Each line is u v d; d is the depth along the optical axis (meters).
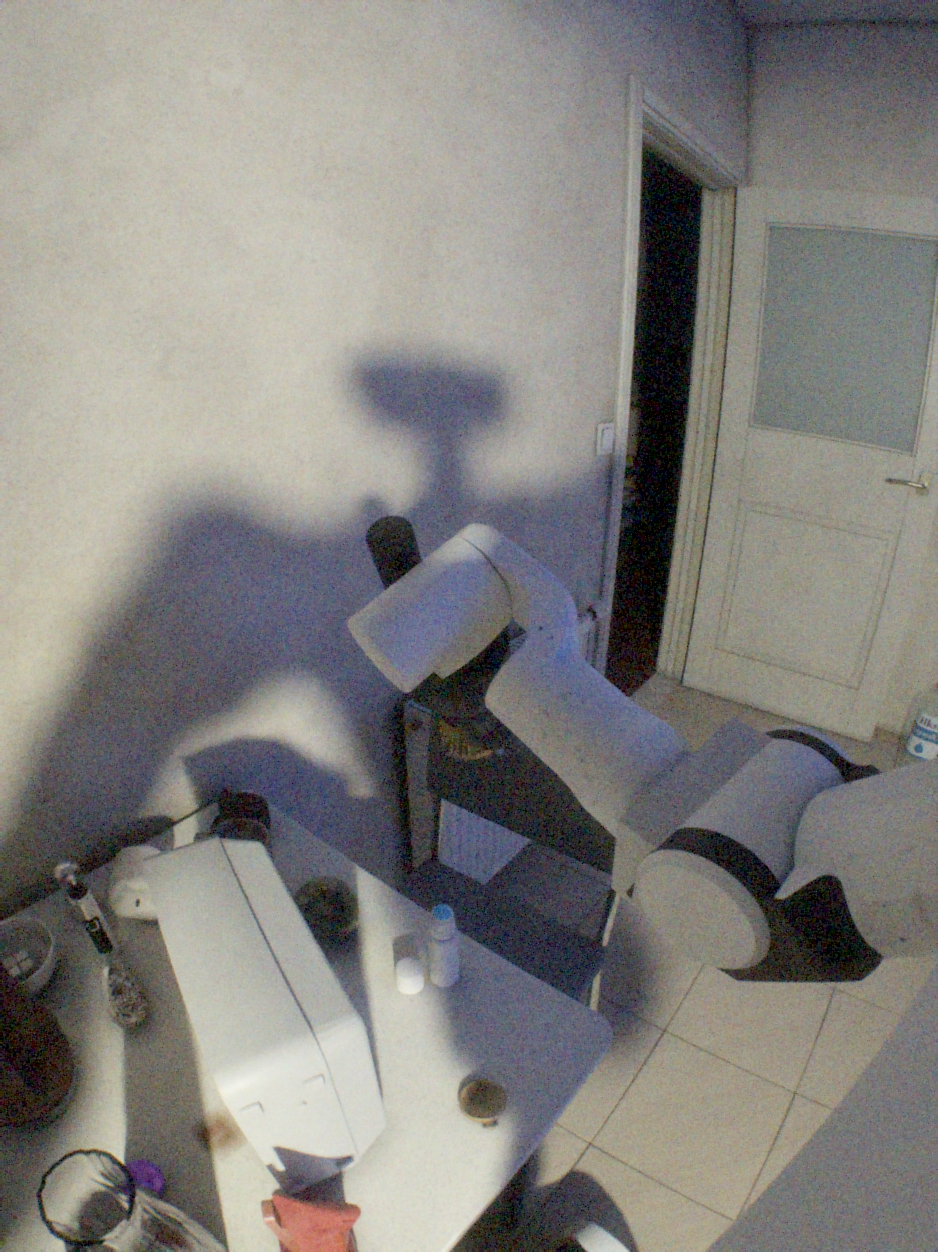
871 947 0.240
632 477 4.783
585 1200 0.947
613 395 1.589
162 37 0.514
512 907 1.073
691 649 2.662
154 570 0.763
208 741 0.903
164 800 0.862
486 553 0.432
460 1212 0.424
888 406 1.892
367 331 0.921
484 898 1.092
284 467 0.881
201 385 0.739
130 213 0.587
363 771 1.212
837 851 0.253
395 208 0.879
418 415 1.064
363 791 1.229
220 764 0.931
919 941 0.219
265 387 0.814
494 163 1.006
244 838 0.760
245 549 0.869
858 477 2.026
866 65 1.544
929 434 1.827
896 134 1.604
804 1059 1.186
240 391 0.786
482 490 1.266
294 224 0.758
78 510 0.660
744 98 1.821
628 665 2.924
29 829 0.695
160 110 0.558
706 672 2.656
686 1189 0.950
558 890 1.711
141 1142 0.449
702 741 2.369
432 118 0.865
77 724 0.725
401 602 0.420
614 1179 0.983
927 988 0.079
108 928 0.636
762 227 1.891
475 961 0.680
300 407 0.870
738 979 0.291
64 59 0.448
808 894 0.250
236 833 0.754
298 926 0.470
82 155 0.516
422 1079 0.545
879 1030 1.223
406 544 0.442
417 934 0.714
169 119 0.571
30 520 0.617
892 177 1.683
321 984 0.419
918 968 1.366
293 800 1.079
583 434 1.521
